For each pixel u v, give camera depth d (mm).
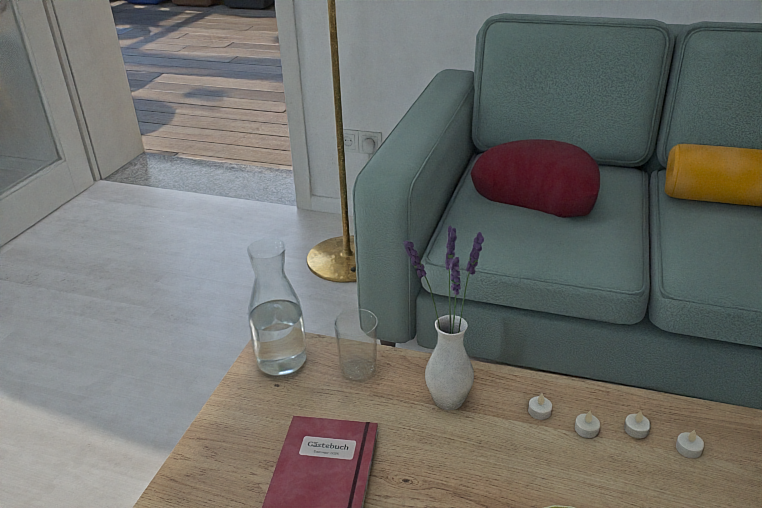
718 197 1632
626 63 1735
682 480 1001
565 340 1554
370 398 1162
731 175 1597
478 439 1078
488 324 1599
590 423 1074
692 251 1496
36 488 1553
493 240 1568
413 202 1498
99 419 1727
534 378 1190
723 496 976
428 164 1591
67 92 2654
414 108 1844
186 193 2780
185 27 5098
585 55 1759
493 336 1613
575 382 1179
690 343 1461
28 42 2448
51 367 1901
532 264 1494
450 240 1036
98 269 2318
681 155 1638
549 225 1620
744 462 1025
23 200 2523
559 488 995
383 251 1560
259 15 5350
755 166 1588
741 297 1367
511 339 1601
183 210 2657
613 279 1442
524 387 1172
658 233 1605
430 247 1593
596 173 1594
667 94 1779
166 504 994
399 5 2124
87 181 2829
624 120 1793
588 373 1582
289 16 2242
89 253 2408
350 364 1172
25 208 2537
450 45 2139
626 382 1561
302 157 2512
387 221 1513
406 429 1100
